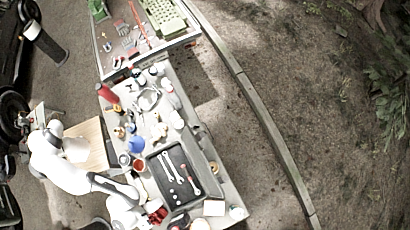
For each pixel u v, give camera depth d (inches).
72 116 75.47
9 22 52.45
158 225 39.09
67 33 88.29
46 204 64.75
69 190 19.93
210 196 41.13
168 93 38.38
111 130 44.28
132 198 25.62
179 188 40.36
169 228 32.99
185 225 33.54
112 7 61.09
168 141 43.85
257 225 66.09
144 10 56.10
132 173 41.50
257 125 75.13
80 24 89.46
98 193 68.00
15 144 57.14
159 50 55.80
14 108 59.89
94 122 44.33
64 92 78.39
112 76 54.50
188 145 38.54
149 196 40.91
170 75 47.60
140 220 28.02
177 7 55.76
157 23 54.10
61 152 31.41
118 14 59.78
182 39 56.22
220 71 80.29
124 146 43.44
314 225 61.37
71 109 76.27
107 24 58.66
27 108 70.62
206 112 76.14
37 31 52.32
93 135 43.56
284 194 68.85
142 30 54.77
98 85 36.47
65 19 92.18
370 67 62.33
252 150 72.90
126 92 46.56
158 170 41.19
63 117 75.34
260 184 69.91
